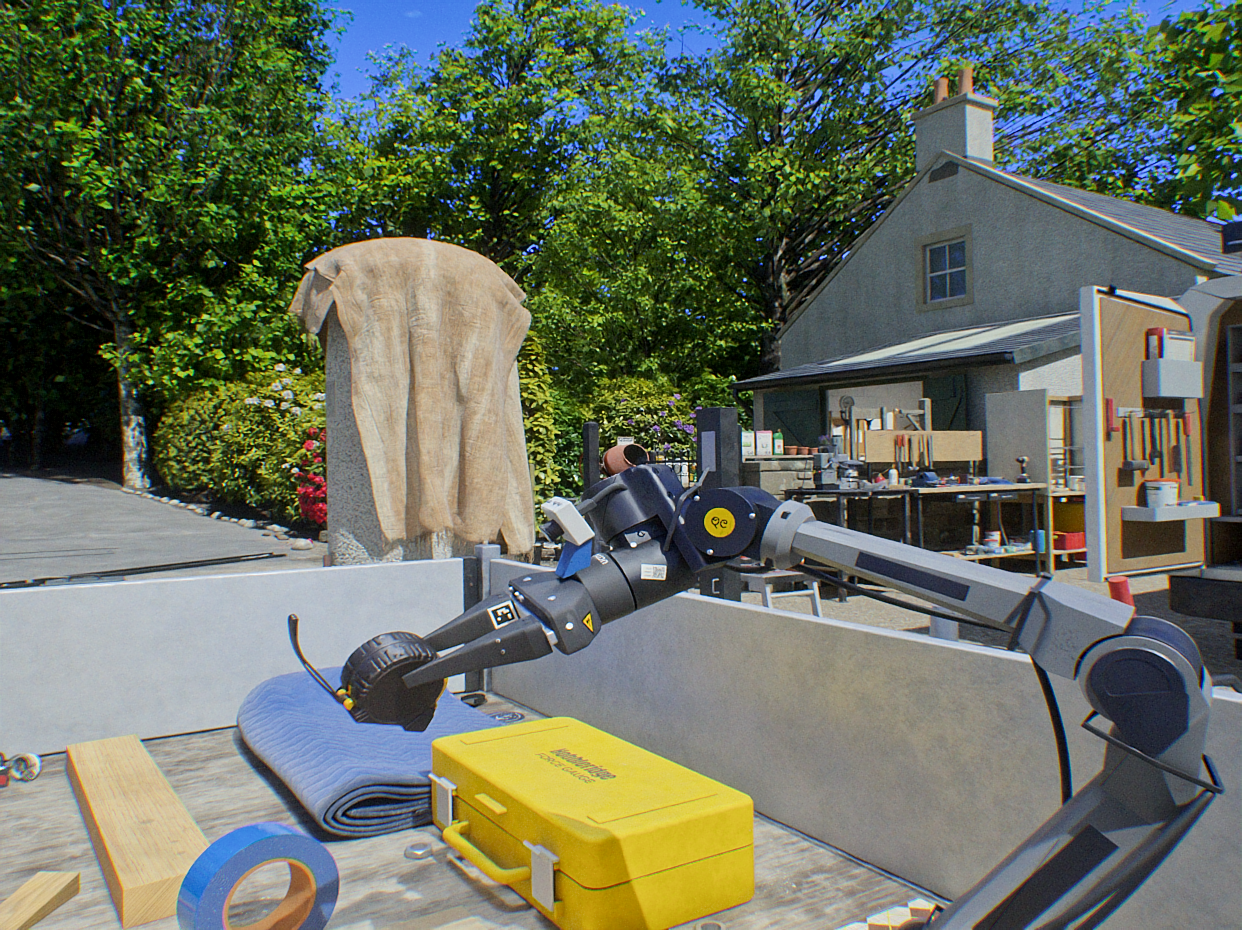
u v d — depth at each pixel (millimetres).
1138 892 811
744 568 724
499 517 5246
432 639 705
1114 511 3693
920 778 1004
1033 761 894
